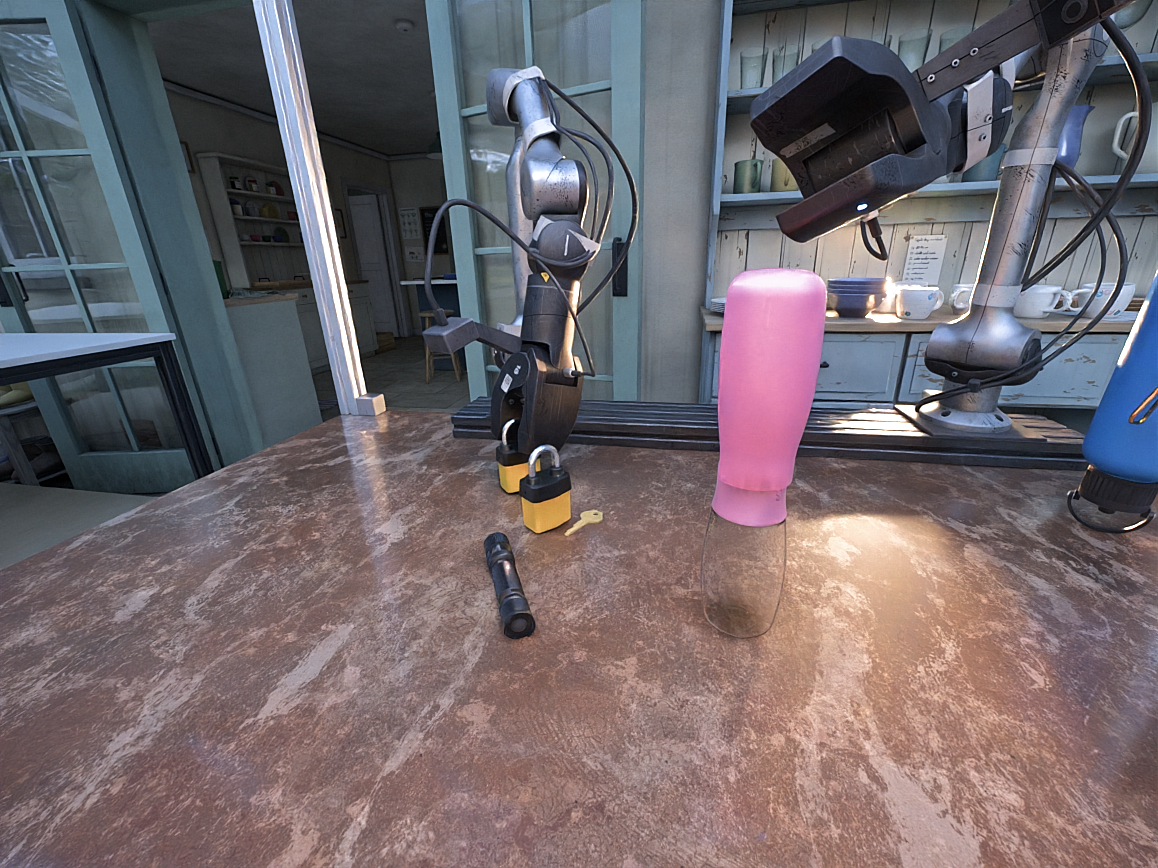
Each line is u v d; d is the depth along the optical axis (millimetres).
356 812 255
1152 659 333
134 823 253
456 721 305
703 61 1429
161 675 346
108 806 261
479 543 498
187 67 3476
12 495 1861
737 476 318
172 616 405
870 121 315
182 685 337
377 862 233
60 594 437
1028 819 242
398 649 364
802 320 271
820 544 478
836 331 1200
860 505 549
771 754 279
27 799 265
